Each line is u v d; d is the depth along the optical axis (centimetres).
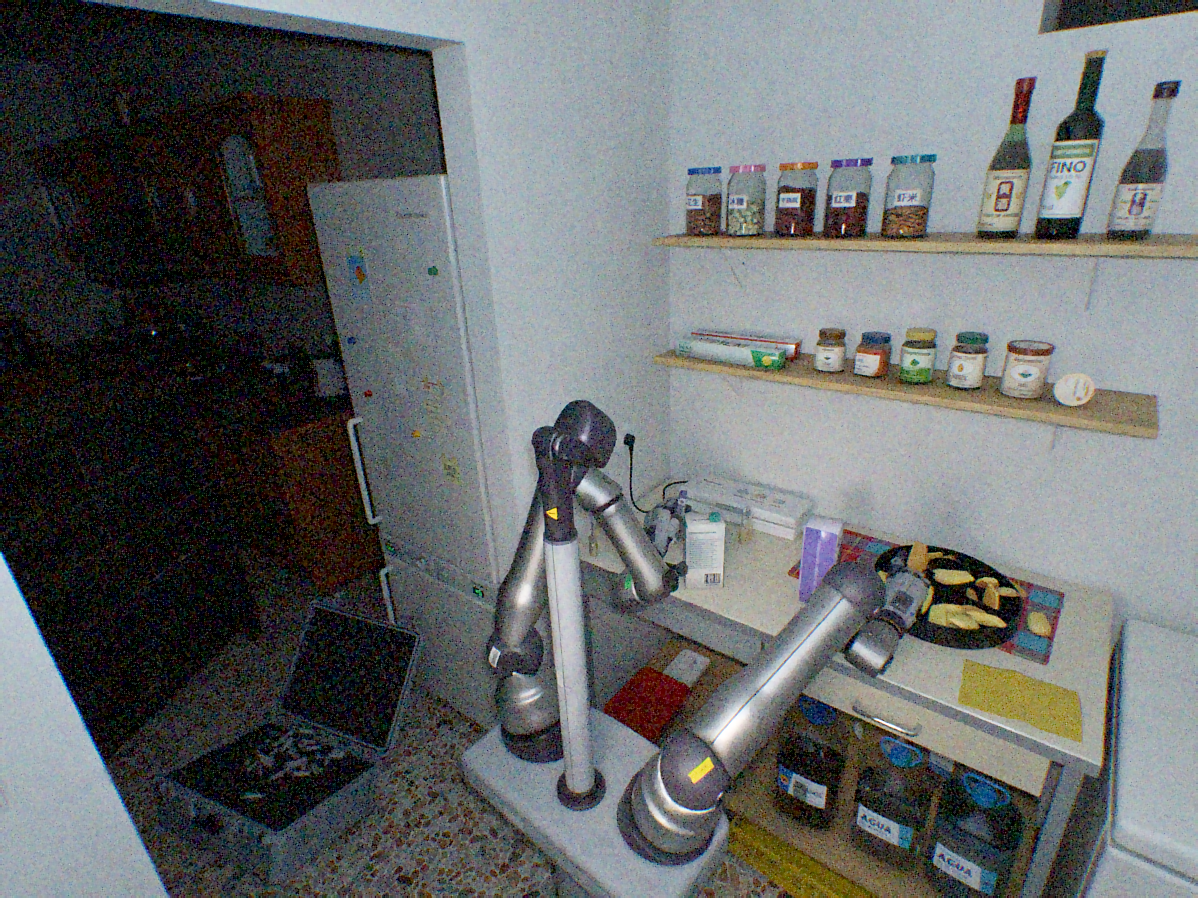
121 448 217.1
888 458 171.0
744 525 182.6
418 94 232.6
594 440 88.5
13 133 420.6
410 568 216.2
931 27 134.3
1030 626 137.1
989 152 135.4
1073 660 129.0
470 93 123.8
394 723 206.7
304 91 273.6
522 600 117.7
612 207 165.1
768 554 170.0
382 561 337.2
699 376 199.0
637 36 158.9
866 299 160.7
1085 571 151.0
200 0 87.0
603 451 89.9
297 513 293.2
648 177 174.6
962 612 138.8
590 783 111.6
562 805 111.5
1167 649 132.6
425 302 162.1
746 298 180.6
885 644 121.1
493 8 123.8
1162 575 141.8
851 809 172.3
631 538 117.6
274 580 327.5
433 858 187.6
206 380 327.3
